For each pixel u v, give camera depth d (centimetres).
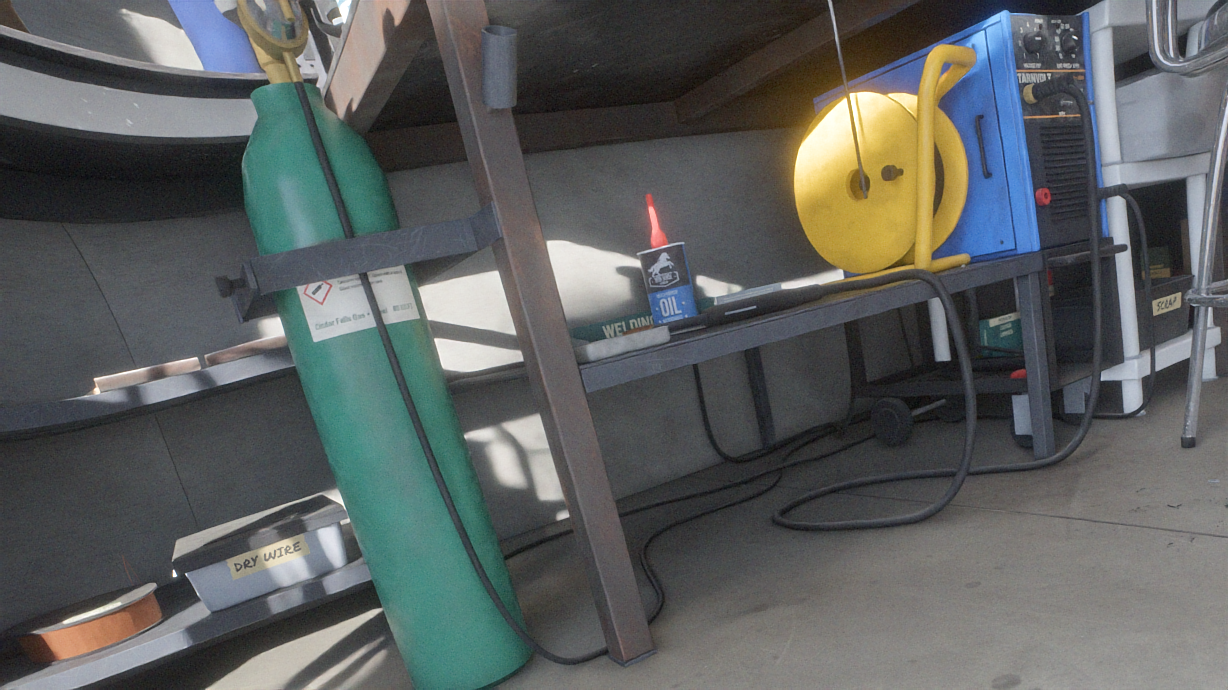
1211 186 128.3
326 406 95.7
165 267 146.4
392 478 98.1
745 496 178.3
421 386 98.5
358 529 102.2
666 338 104.8
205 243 149.4
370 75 107.6
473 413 185.1
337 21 122.5
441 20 82.7
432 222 173.4
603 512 101.1
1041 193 144.5
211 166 137.9
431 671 106.8
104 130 102.2
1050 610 95.4
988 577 108.7
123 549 149.5
